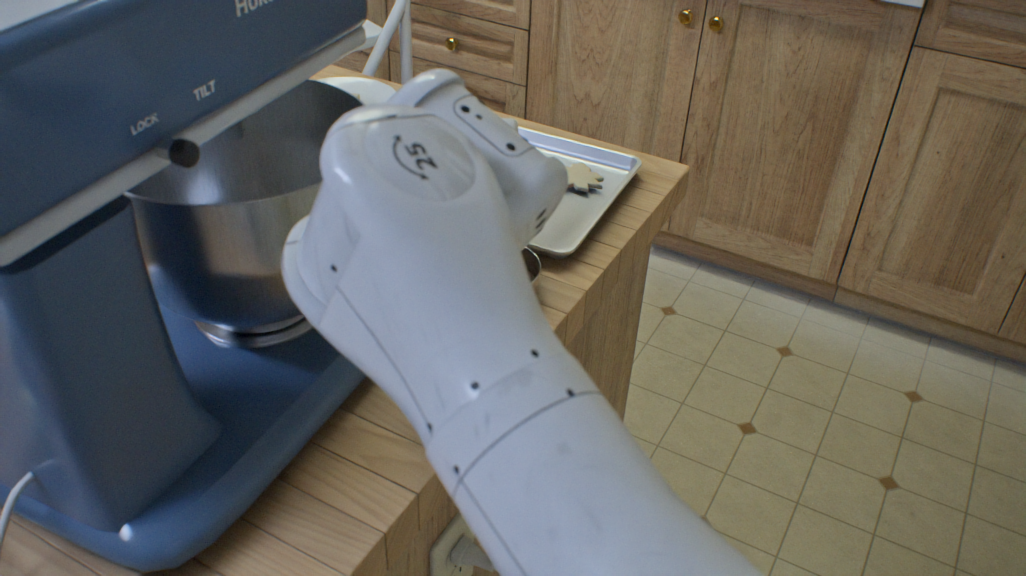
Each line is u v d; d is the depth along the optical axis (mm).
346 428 709
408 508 653
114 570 600
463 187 411
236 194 800
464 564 863
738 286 2424
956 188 1992
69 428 534
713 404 2058
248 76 567
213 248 610
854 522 1801
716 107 2174
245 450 637
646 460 373
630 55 2217
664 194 1010
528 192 454
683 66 2161
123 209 517
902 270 2160
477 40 2422
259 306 657
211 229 600
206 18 519
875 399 2088
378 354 404
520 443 358
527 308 396
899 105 1959
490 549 368
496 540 361
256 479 629
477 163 425
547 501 349
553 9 2255
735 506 1824
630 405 2047
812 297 2388
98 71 460
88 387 532
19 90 421
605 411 378
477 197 411
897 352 2225
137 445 582
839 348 2230
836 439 1982
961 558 1739
